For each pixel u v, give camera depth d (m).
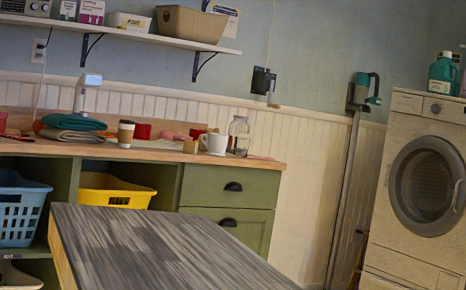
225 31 3.578
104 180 3.351
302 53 3.888
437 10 4.324
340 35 4.000
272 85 3.709
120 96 3.382
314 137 4.116
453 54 4.266
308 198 4.228
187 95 3.555
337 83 4.093
